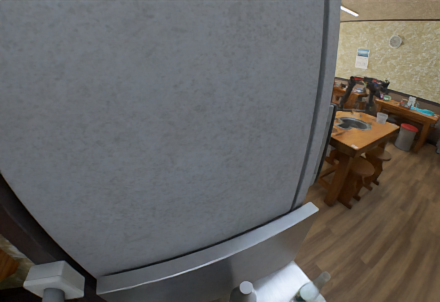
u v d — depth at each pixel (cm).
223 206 35.1
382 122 158.1
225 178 31.7
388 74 306.0
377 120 166.5
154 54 18.5
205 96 23.5
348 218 136.6
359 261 99.0
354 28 344.8
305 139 36.3
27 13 10.4
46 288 19.0
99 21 14.3
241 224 41.0
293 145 35.4
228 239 42.1
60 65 14.4
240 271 42.9
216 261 34.4
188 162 27.1
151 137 23.0
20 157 15.8
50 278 19.0
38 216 19.8
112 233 27.2
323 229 131.2
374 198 152.2
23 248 18.2
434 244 89.9
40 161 17.4
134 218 27.7
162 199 28.2
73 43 14.1
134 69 18.3
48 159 17.8
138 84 19.3
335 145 129.0
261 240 38.3
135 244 30.5
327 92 32.9
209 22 19.1
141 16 15.9
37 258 20.0
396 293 71.1
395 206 136.7
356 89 360.7
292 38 24.3
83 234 24.7
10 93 12.7
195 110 23.8
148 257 33.8
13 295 20.8
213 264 34.6
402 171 184.6
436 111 226.2
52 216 21.0
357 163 140.8
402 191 152.8
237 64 23.1
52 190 19.6
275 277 54.8
